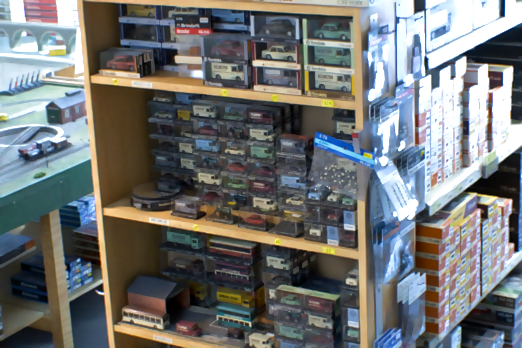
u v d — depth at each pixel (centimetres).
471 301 328.6
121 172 319.8
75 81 620.6
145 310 321.4
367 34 261.8
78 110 552.9
